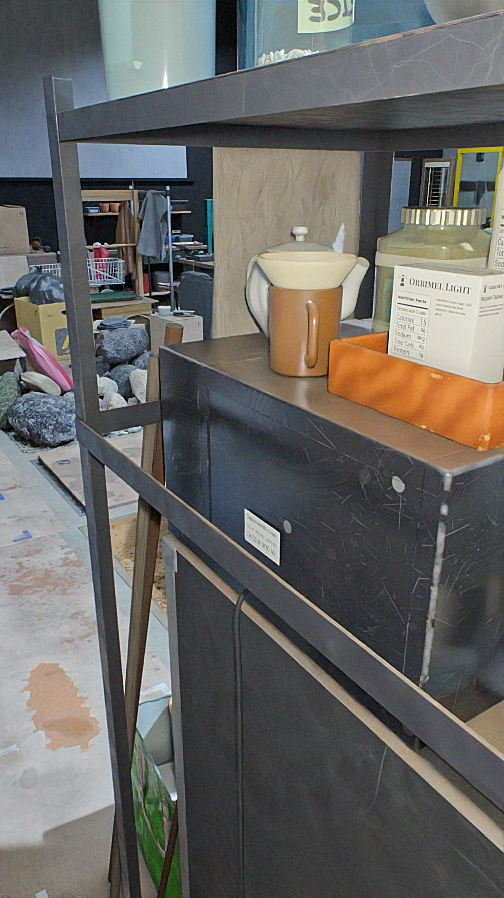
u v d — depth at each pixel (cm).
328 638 51.8
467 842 57.1
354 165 108.9
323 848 78.5
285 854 87.4
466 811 57.0
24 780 198.0
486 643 62.0
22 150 807.3
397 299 61.2
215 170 96.1
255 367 79.3
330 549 66.3
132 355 522.7
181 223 949.3
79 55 809.1
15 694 231.1
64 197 82.1
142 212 696.2
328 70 40.5
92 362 94.1
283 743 81.6
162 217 691.6
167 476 95.8
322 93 41.3
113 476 397.1
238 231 101.0
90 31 807.6
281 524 73.0
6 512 356.9
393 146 106.8
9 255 645.5
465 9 44.3
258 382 73.5
